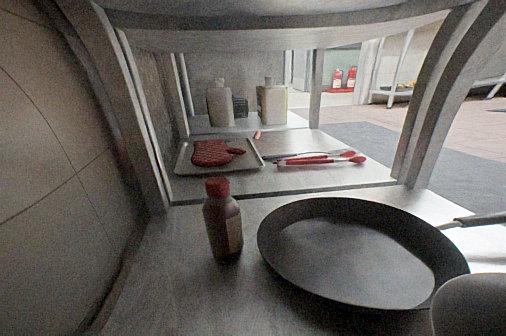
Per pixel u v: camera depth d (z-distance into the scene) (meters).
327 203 0.540
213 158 0.843
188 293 0.373
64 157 0.336
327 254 0.434
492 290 0.268
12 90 0.289
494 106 2.512
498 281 0.268
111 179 0.465
